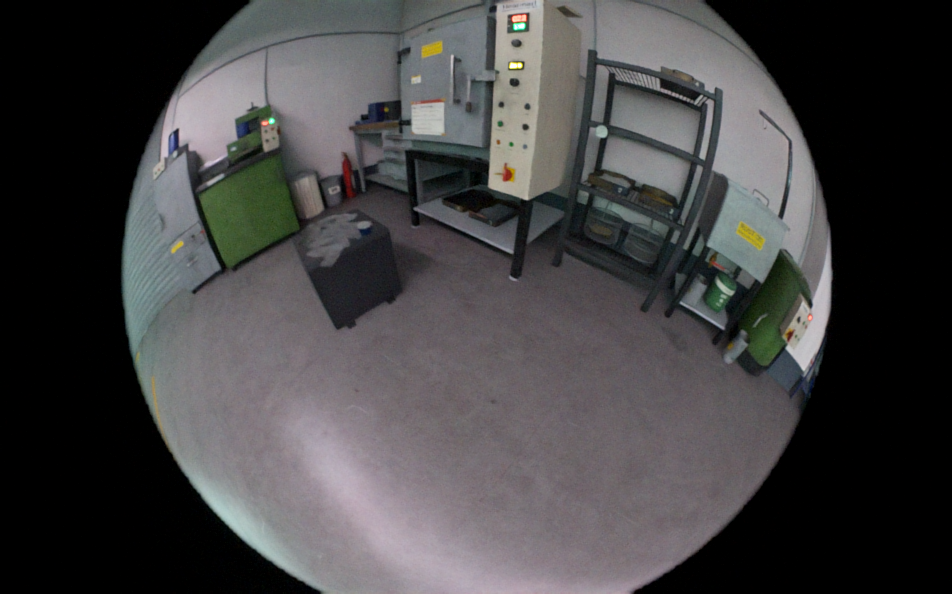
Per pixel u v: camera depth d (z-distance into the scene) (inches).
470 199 73.18
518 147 36.73
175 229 27.77
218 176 35.12
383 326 42.34
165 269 31.32
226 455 13.99
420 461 24.42
